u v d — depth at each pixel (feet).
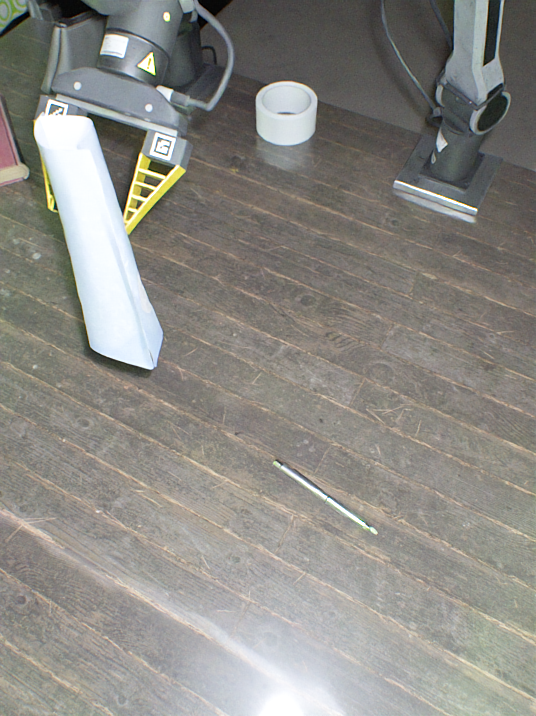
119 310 1.667
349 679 1.889
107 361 2.514
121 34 1.575
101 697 1.862
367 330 2.600
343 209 2.990
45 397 2.423
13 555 2.091
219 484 2.229
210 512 2.173
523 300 2.688
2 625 1.971
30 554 2.093
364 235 2.897
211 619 1.982
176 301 2.683
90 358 2.522
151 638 1.951
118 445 2.312
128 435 2.334
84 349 2.546
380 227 2.925
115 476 2.245
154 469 2.260
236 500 2.197
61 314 2.644
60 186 1.461
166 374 2.481
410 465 2.270
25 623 1.974
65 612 1.993
